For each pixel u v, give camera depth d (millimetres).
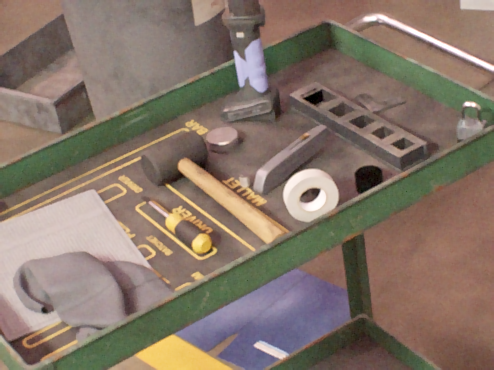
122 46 3217
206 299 1665
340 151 1955
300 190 1780
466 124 1901
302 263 1739
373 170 1849
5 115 3944
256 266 1693
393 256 3118
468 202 3261
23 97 3807
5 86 4083
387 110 2036
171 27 3194
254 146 2002
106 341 1596
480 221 3187
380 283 3038
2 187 1972
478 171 3371
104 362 1607
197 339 2956
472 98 1959
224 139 1998
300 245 1724
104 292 1690
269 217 1836
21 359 1561
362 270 2487
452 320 2890
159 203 1905
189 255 1786
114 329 1591
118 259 1795
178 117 2113
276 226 1767
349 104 2008
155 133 2078
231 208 1824
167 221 1825
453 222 3199
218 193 1848
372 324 2539
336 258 3144
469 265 3047
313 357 2521
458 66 3851
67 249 1832
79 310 1685
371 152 1923
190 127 2078
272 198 1875
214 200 1892
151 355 2934
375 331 2540
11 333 1688
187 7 3186
